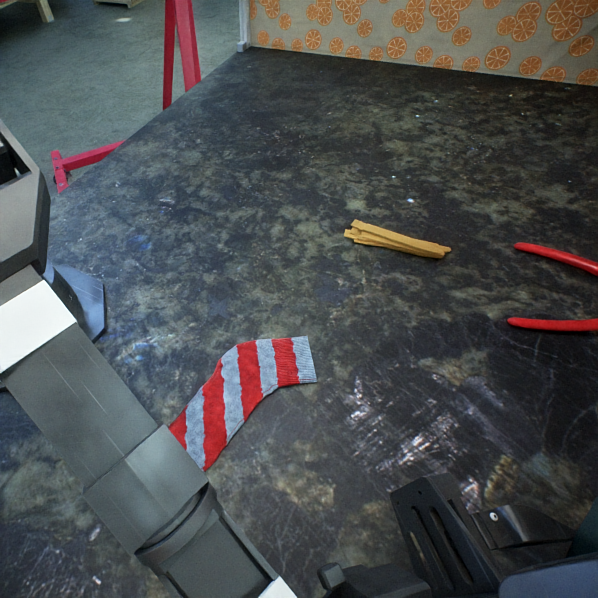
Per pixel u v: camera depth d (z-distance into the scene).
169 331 0.525
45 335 0.173
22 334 0.170
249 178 0.697
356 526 0.365
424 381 0.437
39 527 0.402
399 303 0.502
